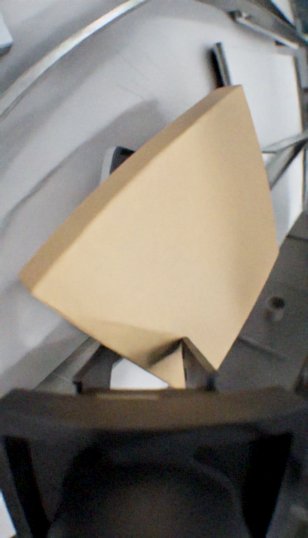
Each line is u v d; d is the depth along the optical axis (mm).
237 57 229
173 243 126
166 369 153
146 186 104
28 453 62
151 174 104
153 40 150
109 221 96
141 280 116
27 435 51
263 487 58
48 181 138
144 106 168
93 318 102
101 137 153
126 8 87
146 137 179
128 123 164
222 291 179
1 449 50
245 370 760
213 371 85
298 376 662
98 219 92
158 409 61
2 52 86
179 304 143
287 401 56
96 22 82
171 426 51
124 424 52
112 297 107
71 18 103
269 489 54
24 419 51
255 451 62
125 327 117
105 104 146
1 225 125
